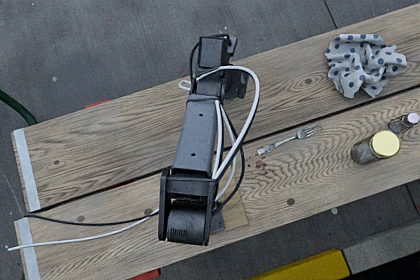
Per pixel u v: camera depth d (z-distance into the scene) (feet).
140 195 3.044
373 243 4.663
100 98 5.459
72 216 3.019
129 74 5.531
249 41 5.608
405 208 5.034
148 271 2.920
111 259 2.941
